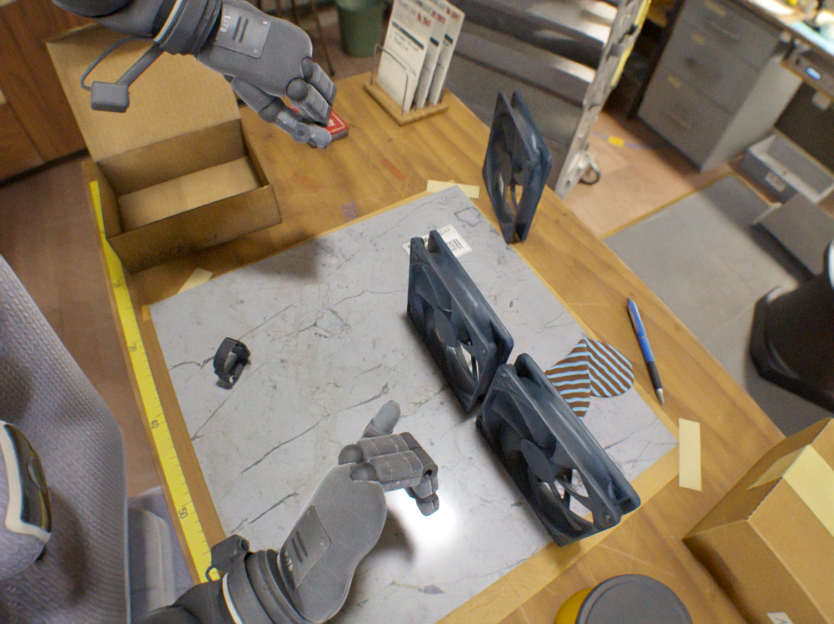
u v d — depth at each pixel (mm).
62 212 1739
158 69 571
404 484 297
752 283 1737
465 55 1477
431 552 418
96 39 526
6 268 328
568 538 398
